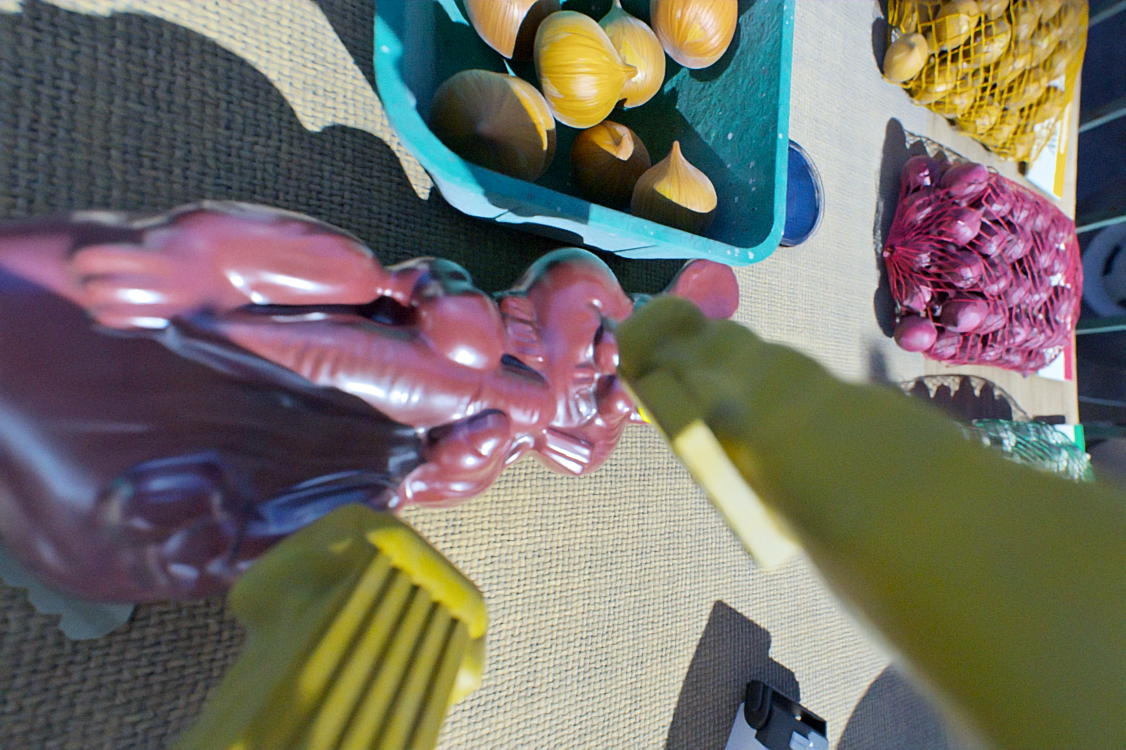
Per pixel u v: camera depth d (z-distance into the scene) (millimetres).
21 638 129
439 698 81
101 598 103
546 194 128
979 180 290
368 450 117
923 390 327
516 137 138
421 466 126
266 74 155
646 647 208
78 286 91
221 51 151
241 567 102
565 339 146
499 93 136
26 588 129
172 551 96
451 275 129
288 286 105
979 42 303
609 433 158
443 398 119
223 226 100
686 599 220
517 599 182
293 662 67
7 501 93
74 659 132
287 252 104
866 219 305
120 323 91
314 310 110
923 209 297
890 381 309
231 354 98
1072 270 329
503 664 178
